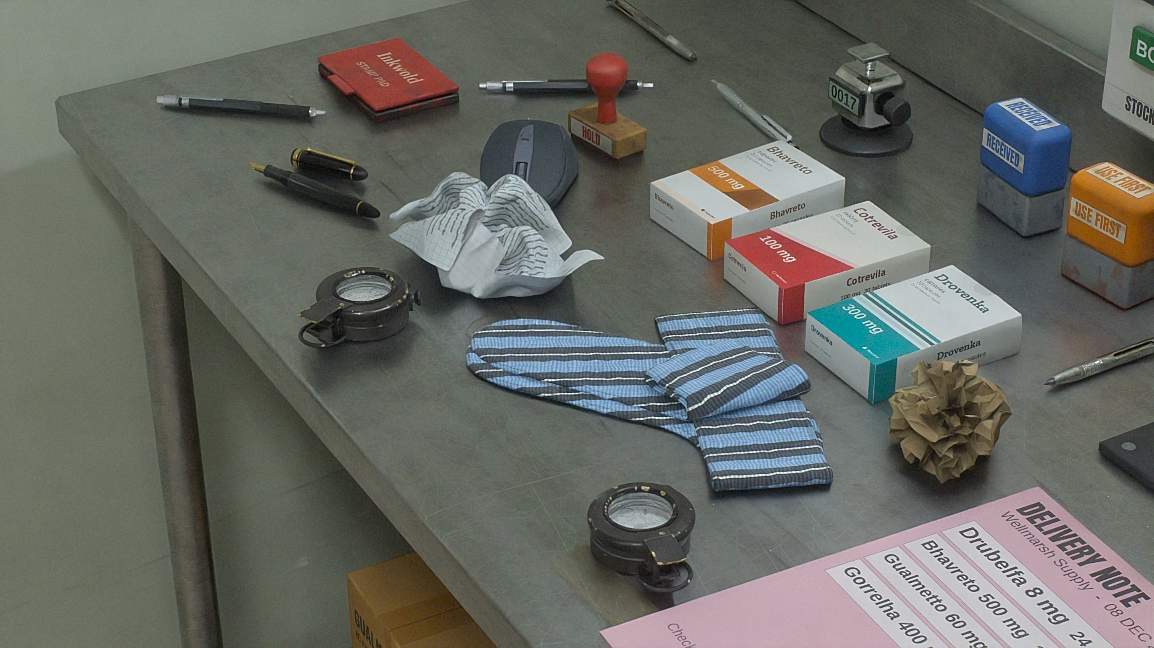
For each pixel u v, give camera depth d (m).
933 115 1.821
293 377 1.513
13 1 1.893
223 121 1.823
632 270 1.619
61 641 2.216
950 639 1.270
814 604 1.297
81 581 2.196
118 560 2.206
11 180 1.966
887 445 1.432
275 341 1.543
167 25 1.973
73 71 1.949
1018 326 1.510
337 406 1.475
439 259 1.580
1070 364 1.510
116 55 1.962
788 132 1.798
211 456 2.206
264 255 1.642
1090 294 1.585
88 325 2.070
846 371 1.488
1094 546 1.340
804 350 1.527
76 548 2.175
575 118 1.777
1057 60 1.717
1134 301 1.567
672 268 1.621
